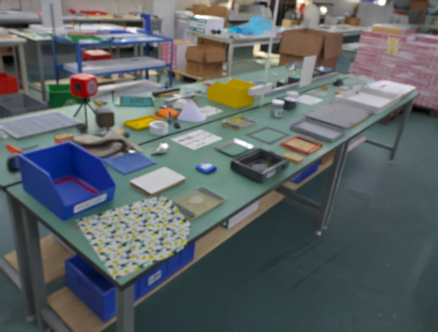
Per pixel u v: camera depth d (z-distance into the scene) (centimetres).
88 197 127.5
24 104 417.9
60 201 122.0
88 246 115.0
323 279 223.1
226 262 227.8
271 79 354.1
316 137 220.2
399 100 320.3
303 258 238.5
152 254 114.0
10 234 233.3
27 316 181.0
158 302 195.4
